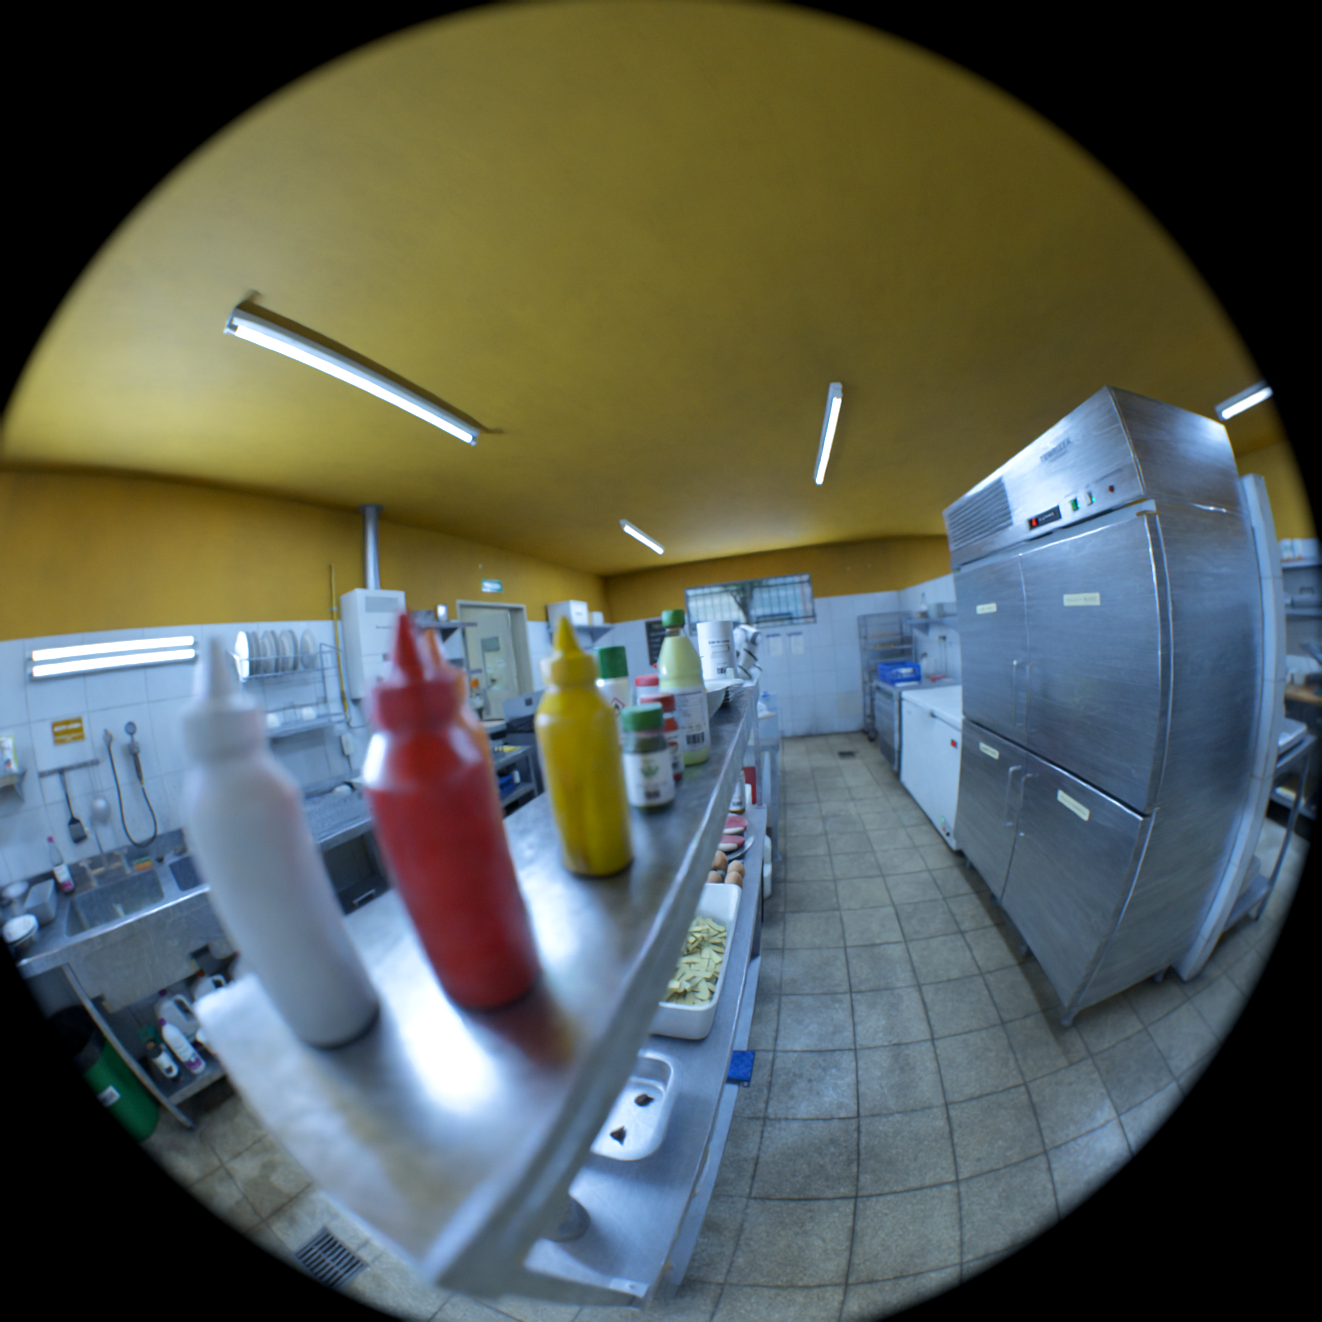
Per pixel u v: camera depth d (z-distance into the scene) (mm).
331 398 1018
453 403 1328
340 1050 101
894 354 1123
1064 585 817
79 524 462
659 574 5799
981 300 667
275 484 1407
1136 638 514
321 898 128
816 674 5231
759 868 948
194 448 828
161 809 872
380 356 916
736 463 2345
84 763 525
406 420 1345
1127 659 556
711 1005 429
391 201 368
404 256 557
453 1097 93
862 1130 565
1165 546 385
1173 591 388
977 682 1555
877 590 4845
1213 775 320
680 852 310
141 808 773
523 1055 122
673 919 210
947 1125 446
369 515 2066
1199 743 359
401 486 1938
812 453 2189
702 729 547
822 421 1774
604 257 735
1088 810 700
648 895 253
